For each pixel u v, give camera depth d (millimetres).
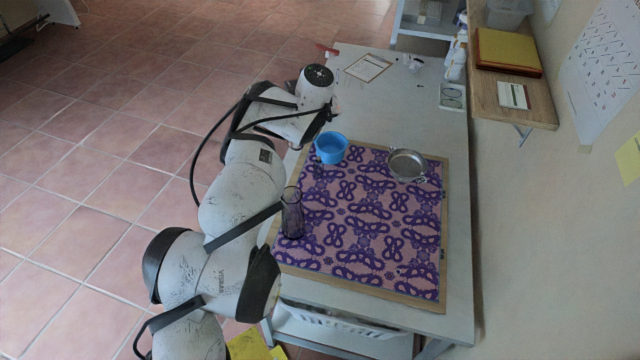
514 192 1008
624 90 629
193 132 2745
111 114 2859
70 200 2302
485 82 935
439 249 1152
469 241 1190
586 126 722
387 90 1732
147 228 2179
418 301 1039
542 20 1067
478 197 1318
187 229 564
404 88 1746
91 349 1727
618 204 587
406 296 1048
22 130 2713
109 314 1837
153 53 3465
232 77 3232
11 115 2822
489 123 1374
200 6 4145
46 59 3349
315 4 4248
